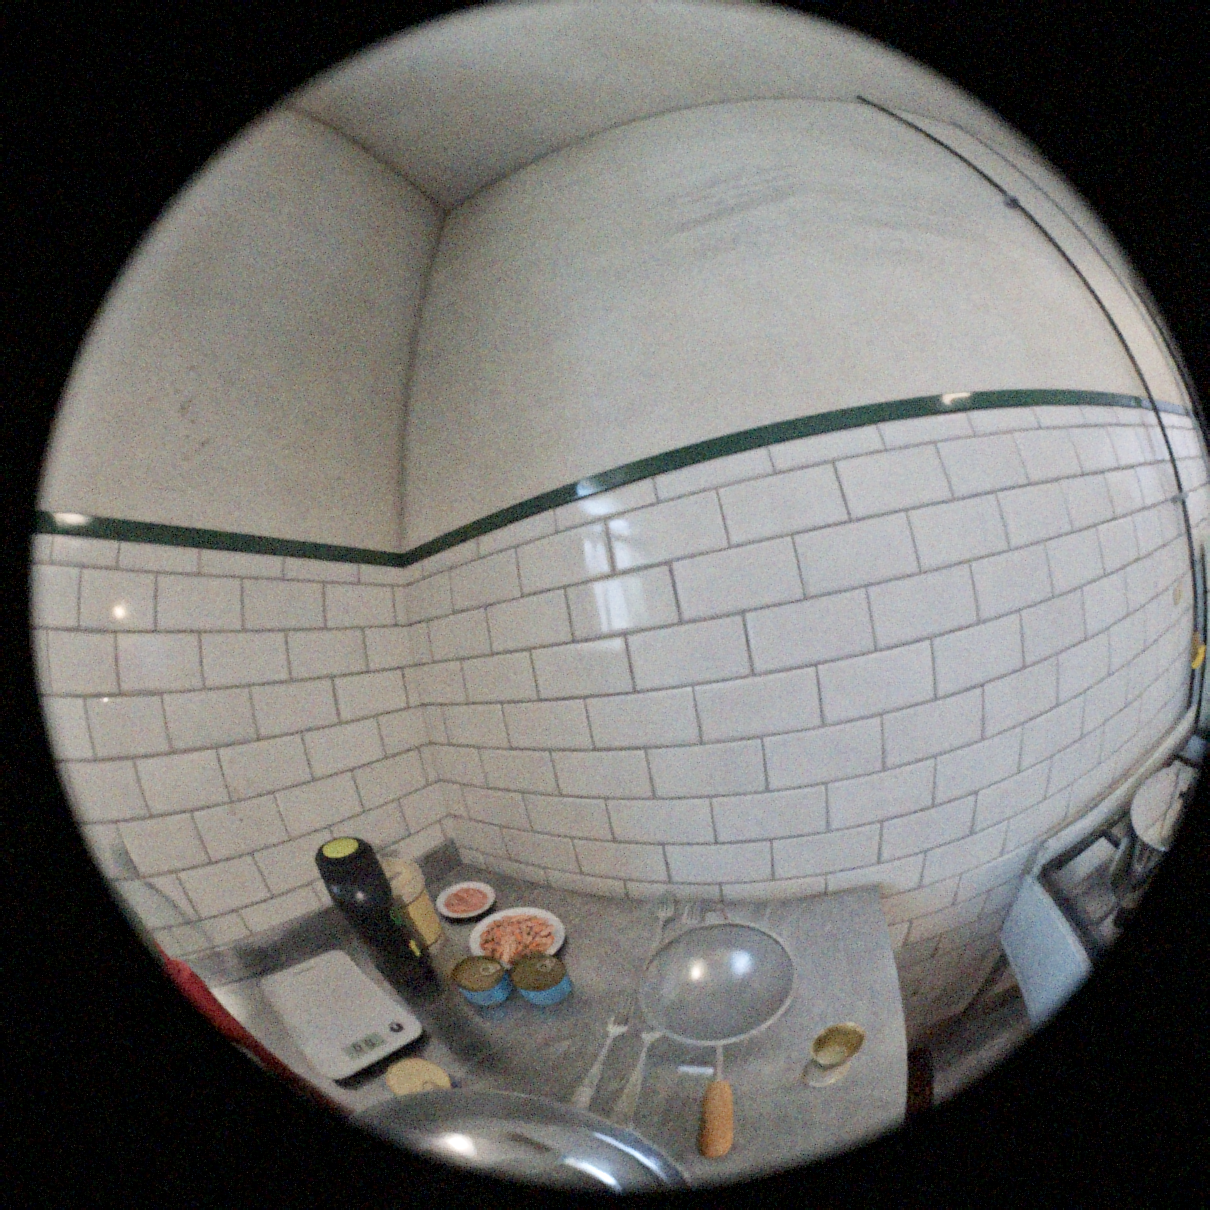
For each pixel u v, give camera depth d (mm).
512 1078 107
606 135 559
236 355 278
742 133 408
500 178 700
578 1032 185
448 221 772
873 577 370
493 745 552
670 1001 225
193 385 211
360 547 558
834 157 334
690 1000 224
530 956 289
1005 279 239
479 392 598
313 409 460
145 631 165
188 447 230
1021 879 215
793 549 408
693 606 447
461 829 585
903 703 349
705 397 450
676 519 458
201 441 251
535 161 655
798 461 405
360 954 245
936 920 274
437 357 662
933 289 313
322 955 199
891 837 334
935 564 341
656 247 483
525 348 566
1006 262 224
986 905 236
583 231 543
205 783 201
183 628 228
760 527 421
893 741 350
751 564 423
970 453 317
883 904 319
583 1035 181
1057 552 260
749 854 403
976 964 195
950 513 333
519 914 402
